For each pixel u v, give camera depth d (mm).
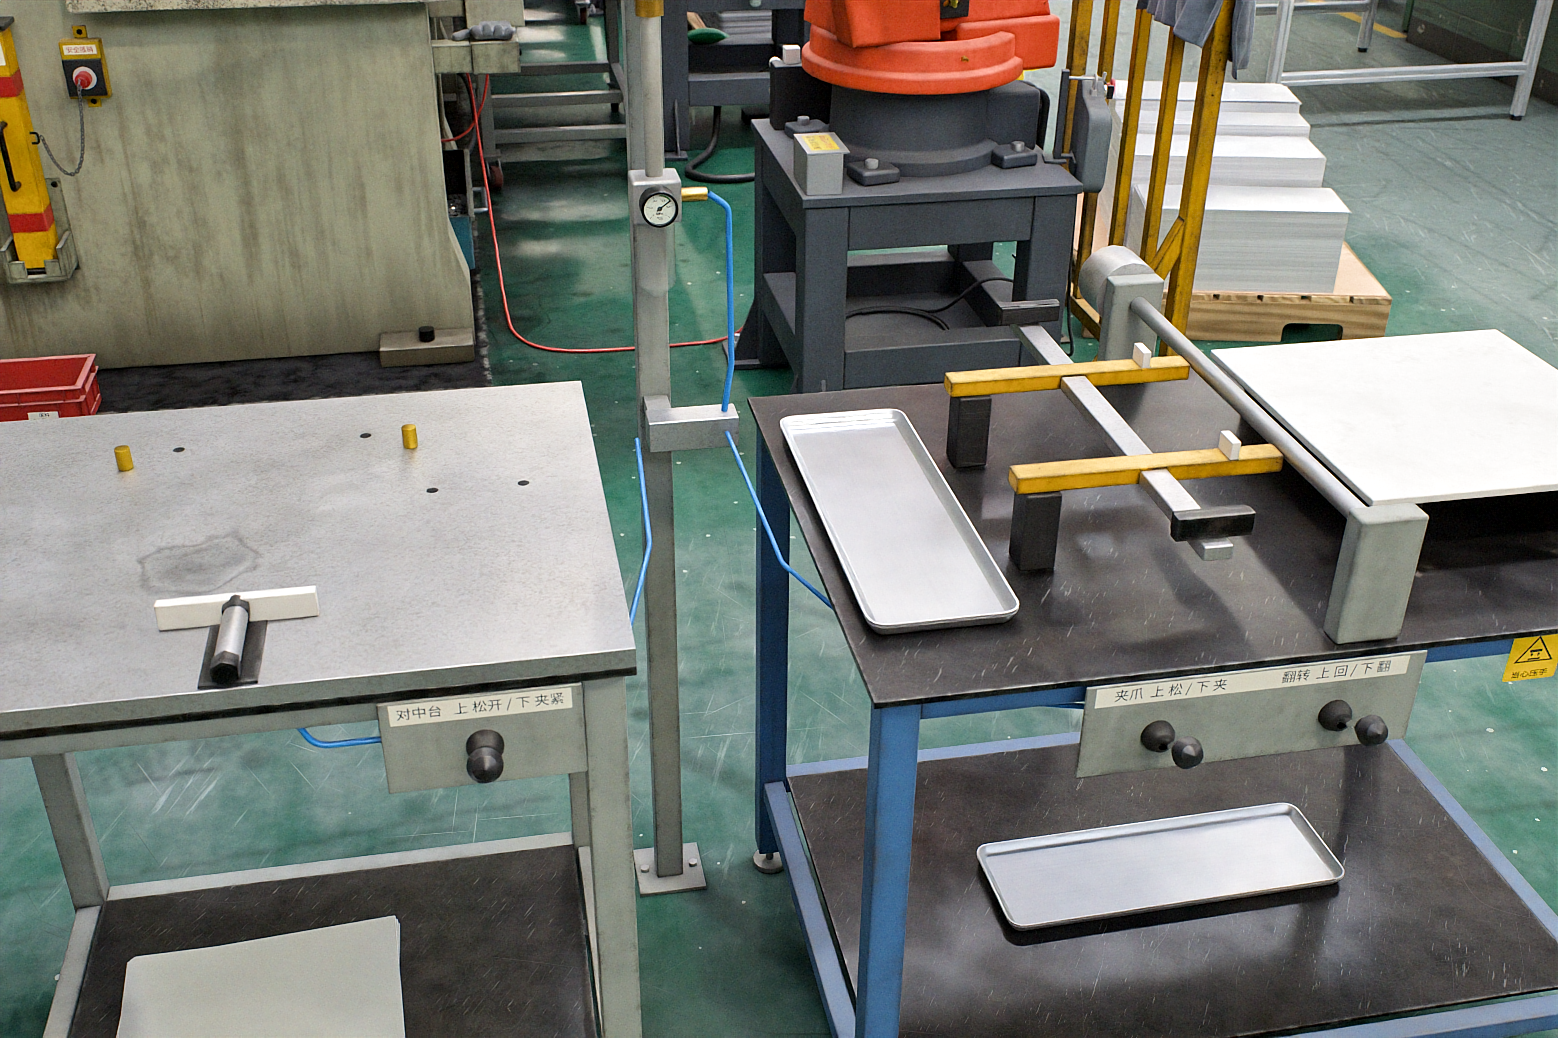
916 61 3243
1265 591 1642
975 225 3368
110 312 3900
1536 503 1814
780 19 5952
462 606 1451
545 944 2009
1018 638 1561
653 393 1969
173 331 3955
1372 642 1561
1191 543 1535
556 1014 1908
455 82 6124
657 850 2343
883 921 1623
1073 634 1568
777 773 2301
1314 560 1697
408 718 1380
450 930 2029
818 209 3278
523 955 1992
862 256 3976
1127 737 1542
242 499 1624
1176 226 3298
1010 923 2030
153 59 3630
